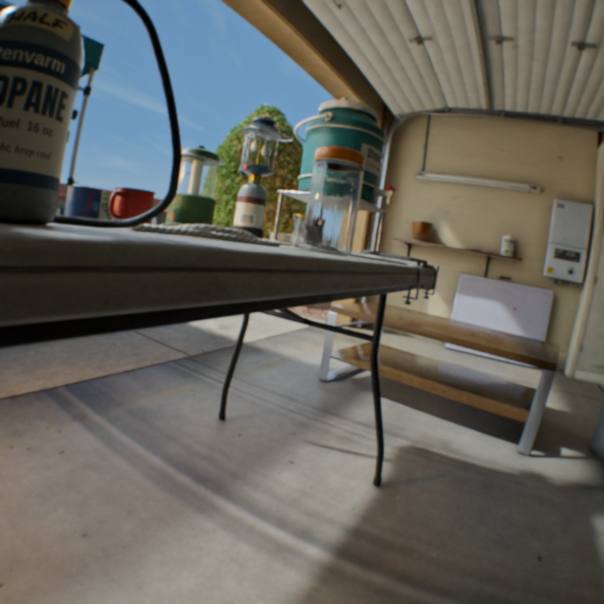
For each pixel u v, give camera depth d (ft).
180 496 3.110
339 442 4.678
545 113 8.783
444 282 11.586
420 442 4.902
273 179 15.624
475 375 6.682
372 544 2.842
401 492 3.682
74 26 0.738
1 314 0.423
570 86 6.937
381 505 3.428
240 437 4.434
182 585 2.107
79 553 2.106
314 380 6.892
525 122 9.953
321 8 5.974
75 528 2.337
